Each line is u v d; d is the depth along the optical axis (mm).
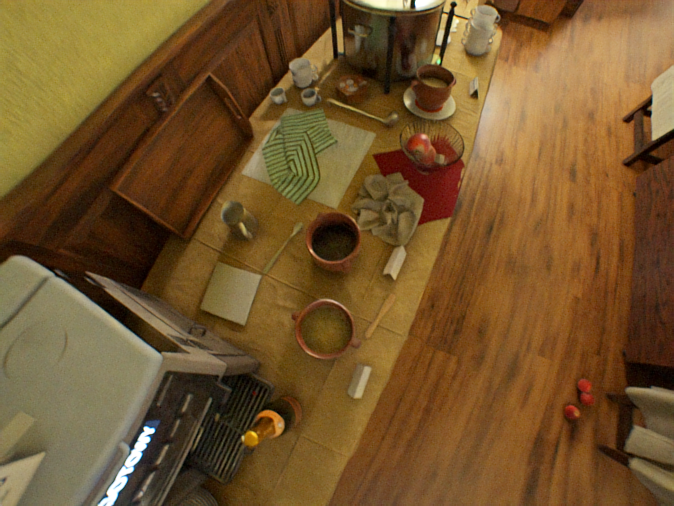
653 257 1426
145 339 495
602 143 1993
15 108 474
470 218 1772
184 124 814
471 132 1067
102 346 381
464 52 1250
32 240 542
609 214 1771
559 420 1346
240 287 869
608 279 1611
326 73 1192
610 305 1553
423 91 995
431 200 967
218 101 897
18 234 519
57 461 329
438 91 971
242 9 825
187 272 899
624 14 2608
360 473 1302
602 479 1243
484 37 1133
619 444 1201
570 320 1536
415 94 1043
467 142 1050
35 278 423
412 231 908
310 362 805
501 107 2099
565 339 1500
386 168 1011
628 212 1775
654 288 1352
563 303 1574
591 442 1299
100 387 360
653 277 1381
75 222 614
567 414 1318
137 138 702
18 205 487
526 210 1787
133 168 709
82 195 609
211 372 522
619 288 1588
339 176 1003
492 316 1569
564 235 1723
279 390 778
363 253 911
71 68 517
